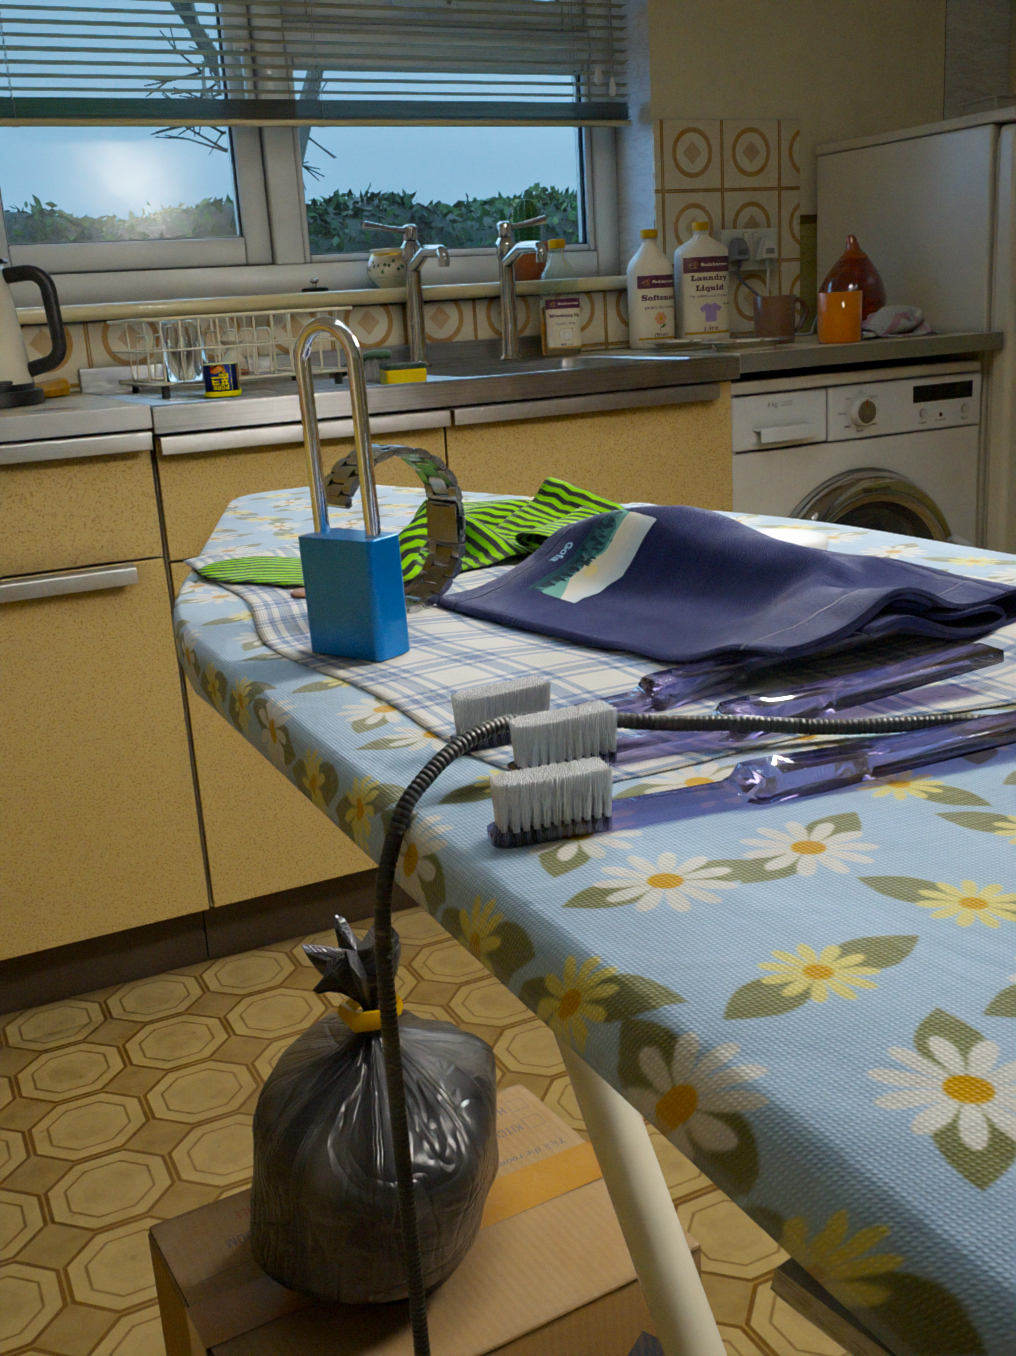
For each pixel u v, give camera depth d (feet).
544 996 0.939
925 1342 0.613
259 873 6.905
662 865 1.011
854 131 9.850
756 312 8.530
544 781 1.057
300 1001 6.673
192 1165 5.427
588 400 7.057
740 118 9.400
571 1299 3.213
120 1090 5.992
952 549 2.115
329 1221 2.984
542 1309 3.186
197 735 6.601
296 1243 3.084
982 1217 0.613
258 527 2.771
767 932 0.896
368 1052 3.224
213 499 6.391
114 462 6.150
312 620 1.682
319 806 1.403
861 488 8.044
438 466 1.875
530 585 1.884
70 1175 5.411
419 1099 3.129
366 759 1.292
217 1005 6.684
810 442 7.977
